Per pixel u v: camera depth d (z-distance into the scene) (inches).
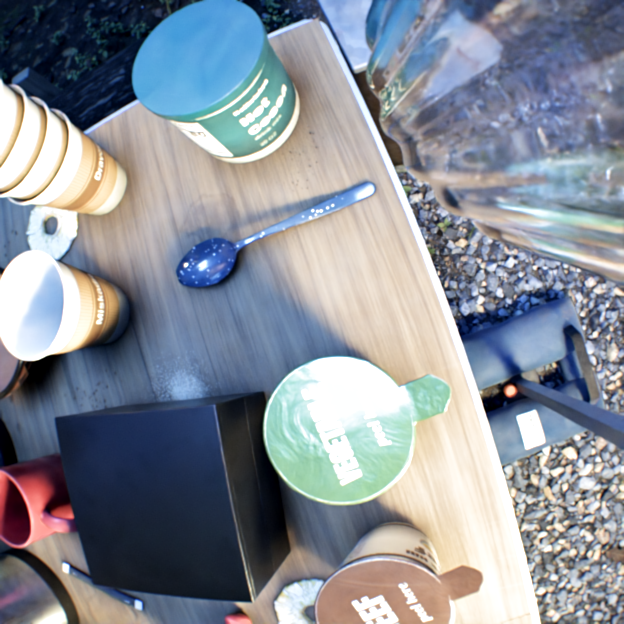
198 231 17.23
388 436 11.27
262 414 15.67
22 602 15.15
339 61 16.54
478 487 14.53
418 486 14.97
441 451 14.89
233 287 16.78
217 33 12.50
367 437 11.37
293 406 11.82
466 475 14.65
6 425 19.00
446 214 44.00
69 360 18.23
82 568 17.69
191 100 12.48
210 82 12.39
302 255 16.31
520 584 13.87
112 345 17.77
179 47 12.76
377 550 11.95
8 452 18.34
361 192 15.91
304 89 16.72
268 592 15.80
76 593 17.74
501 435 38.38
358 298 15.81
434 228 44.00
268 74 13.31
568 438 40.26
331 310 15.98
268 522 14.26
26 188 13.24
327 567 15.41
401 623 10.80
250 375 16.44
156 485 12.65
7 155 11.58
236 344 16.62
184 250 17.30
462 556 14.44
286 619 15.41
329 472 11.51
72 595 17.79
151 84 12.86
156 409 12.93
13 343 14.02
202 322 16.96
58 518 14.38
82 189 15.45
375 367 11.46
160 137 17.93
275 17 48.04
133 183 18.05
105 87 40.06
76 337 14.43
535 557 39.84
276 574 15.79
